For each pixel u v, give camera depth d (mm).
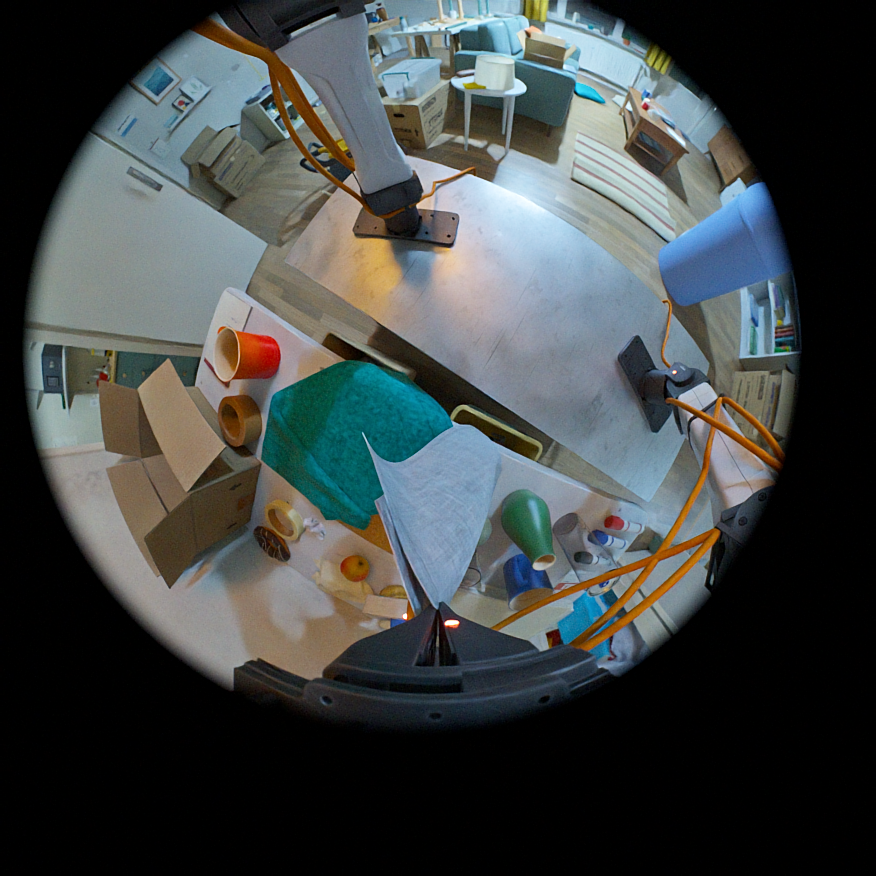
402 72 642
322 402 356
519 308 324
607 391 281
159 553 92
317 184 1348
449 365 339
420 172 380
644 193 841
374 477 327
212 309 1149
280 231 1365
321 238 408
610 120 897
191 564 183
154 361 959
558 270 315
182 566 137
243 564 284
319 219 416
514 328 324
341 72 74
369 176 198
